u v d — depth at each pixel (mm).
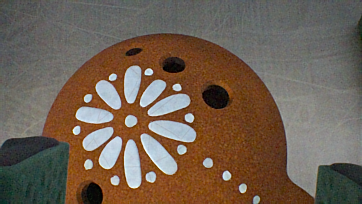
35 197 99
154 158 150
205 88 163
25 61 222
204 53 169
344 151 195
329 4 218
